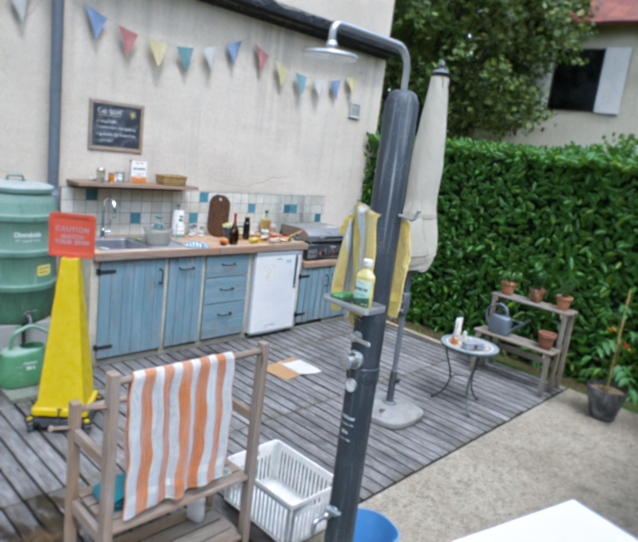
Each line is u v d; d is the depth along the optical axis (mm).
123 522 2122
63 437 3404
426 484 3399
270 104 5802
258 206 5958
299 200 6357
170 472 2200
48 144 4323
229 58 5338
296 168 6254
